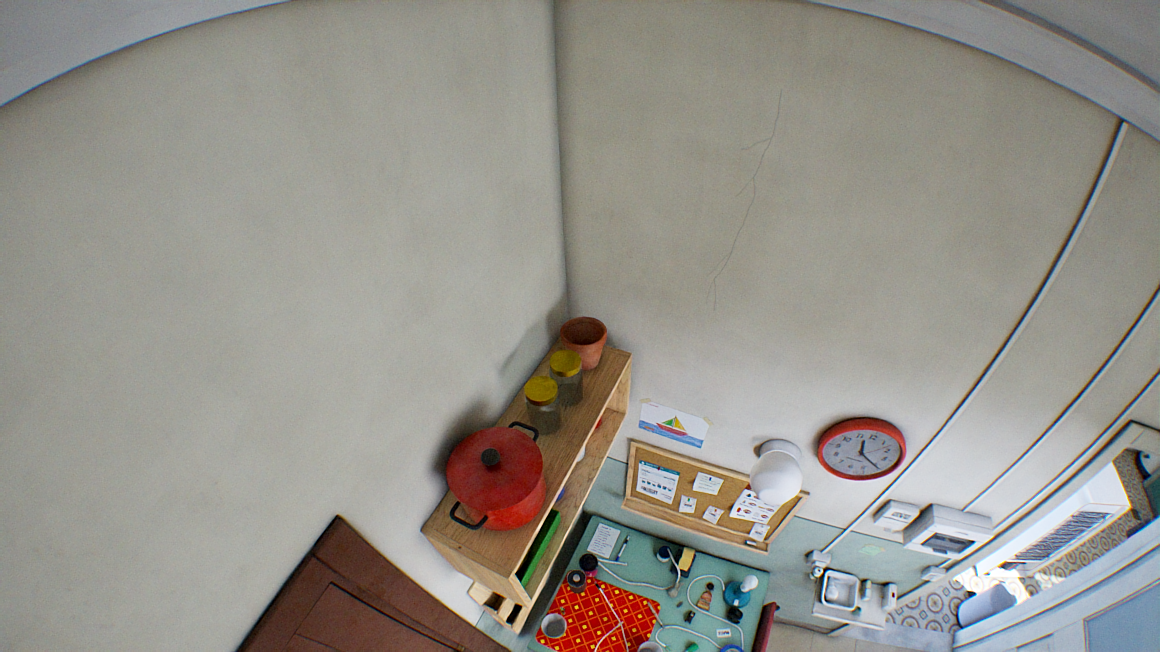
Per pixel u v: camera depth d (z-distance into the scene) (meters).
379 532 0.605
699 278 0.912
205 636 0.297
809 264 0.783
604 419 1.212
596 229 0.937
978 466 0.880
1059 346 0.603
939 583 1.258
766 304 0.882
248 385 0.352
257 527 0.378
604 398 0.971
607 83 0.712
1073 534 1.556
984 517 0.965
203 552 0.306
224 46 0.225
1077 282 0.518
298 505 0.439
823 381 0.943
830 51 0.529
